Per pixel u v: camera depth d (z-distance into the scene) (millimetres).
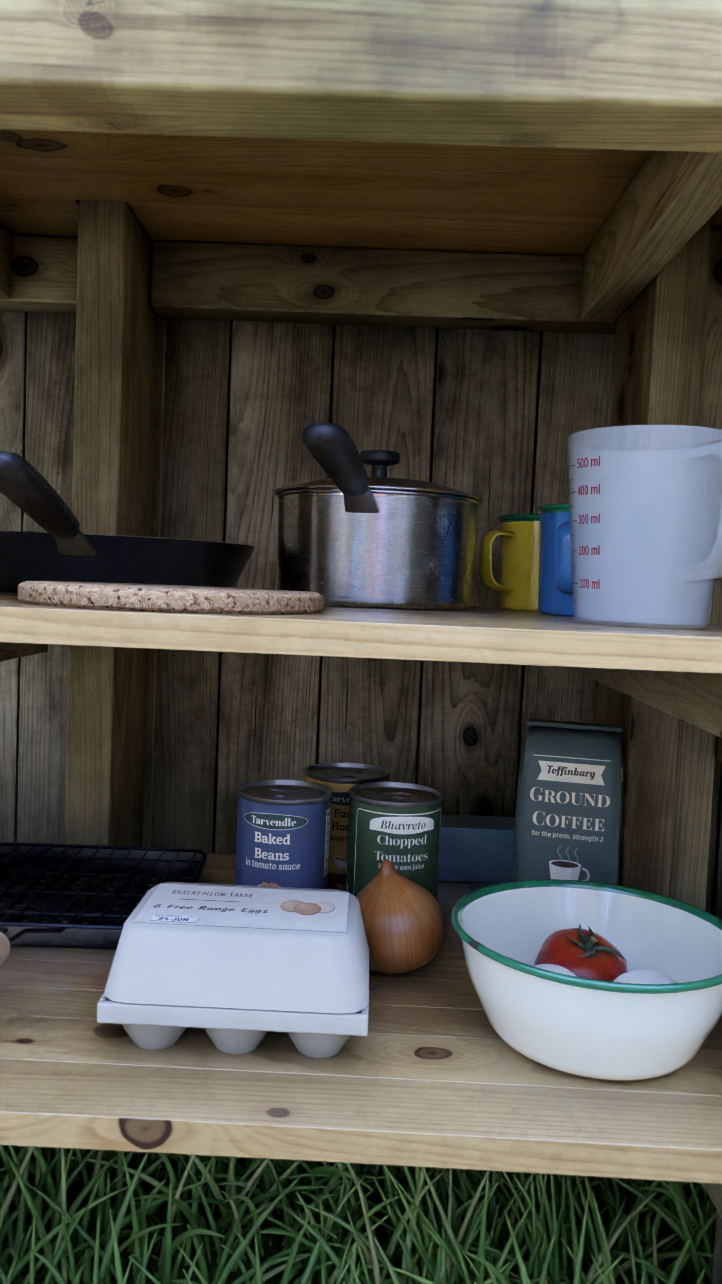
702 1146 484
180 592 487
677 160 689
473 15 407
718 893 1098
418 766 1099
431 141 451
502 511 1079
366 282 1016
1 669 1103
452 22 408
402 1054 564
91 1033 574
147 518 1063
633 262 825
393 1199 675
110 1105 498
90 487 939
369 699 1095
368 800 739
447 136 445
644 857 895
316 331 1073
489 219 925
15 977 648
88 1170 831
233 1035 547
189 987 541
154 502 1085
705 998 524
